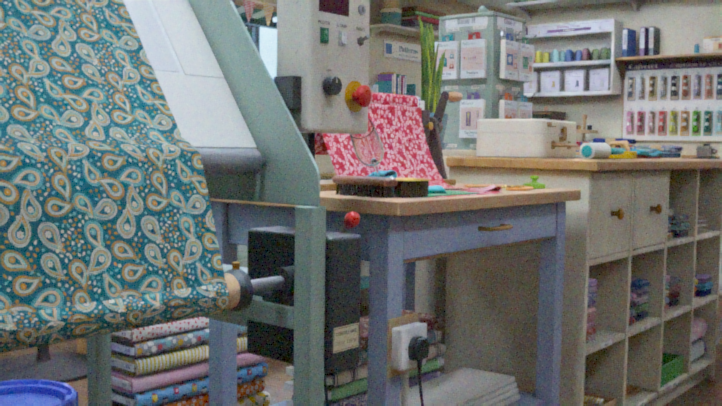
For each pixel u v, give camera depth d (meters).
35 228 1.135
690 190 3.032
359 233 1.738
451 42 3.696
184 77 1.510
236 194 1.584
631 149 2.981
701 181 3.306
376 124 2.153
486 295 2.524
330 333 1.484
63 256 1.156
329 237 1.479
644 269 2.839
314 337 1.464
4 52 1.256
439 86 2.747
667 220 2.792
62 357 3.374
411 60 8.469
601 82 6.146
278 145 1.506
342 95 1.562
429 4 8.678
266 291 1.462
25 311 1.094
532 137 2.417
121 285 1.214
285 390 3.094
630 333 2.602
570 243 2.341
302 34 1.499
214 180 1.622
